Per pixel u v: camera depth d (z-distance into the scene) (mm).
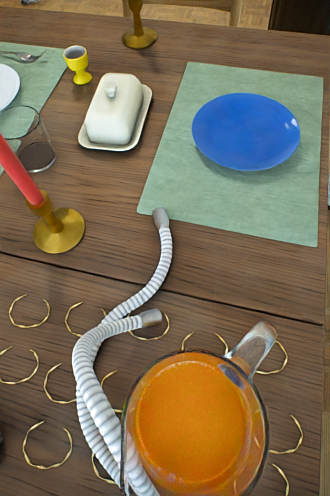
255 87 670
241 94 634
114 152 609
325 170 564
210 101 628
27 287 490
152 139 619
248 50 734
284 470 368
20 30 822
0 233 538
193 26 790
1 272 504
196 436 300
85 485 371
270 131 601
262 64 708
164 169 580
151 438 301
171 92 680
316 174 558
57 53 762
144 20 813
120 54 751
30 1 2289
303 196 538
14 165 376
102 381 420
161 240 500
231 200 541
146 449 297
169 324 453
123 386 419
